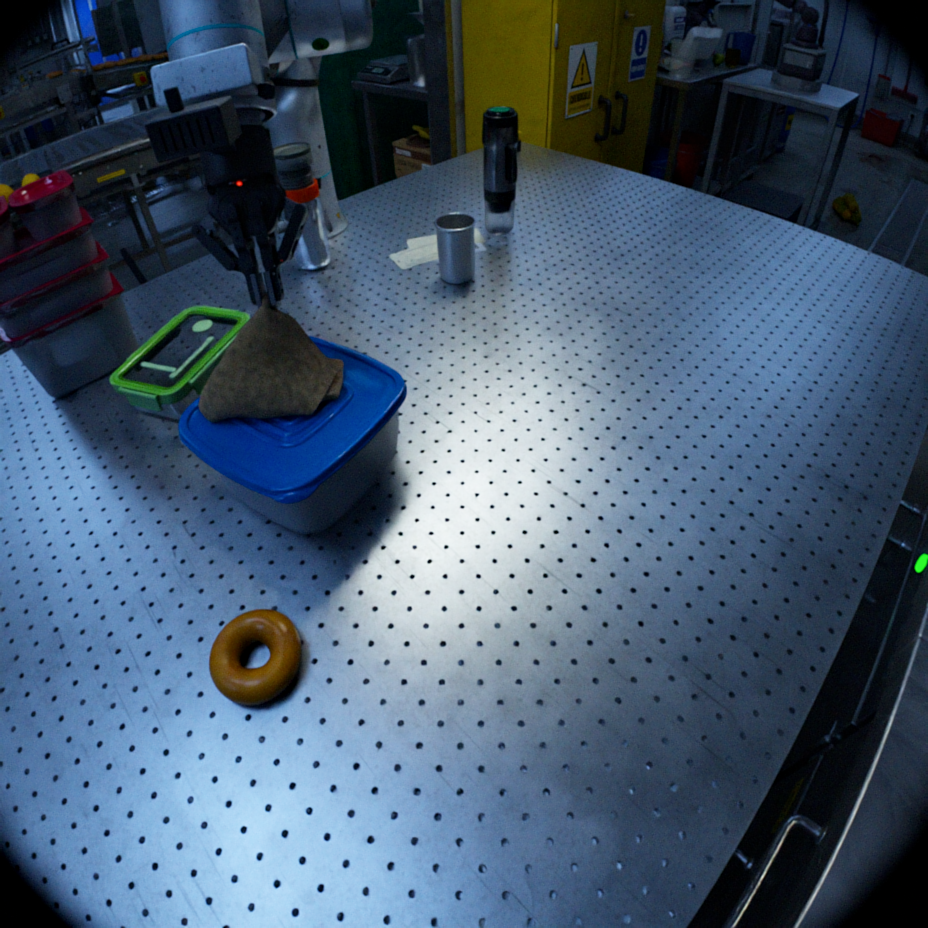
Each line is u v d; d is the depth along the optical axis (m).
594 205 1.200
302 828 0.394
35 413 0.773
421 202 1.252
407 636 0.505
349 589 0.543
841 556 0.538
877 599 0.733
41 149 1.990
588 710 0.450
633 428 0.694
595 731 0.437
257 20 0.456
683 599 0.517
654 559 0.551
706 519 0.583
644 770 0.413
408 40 2.053
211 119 0.387
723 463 0.638
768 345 0.803
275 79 0.921
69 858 0.368
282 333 0.564
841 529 0.561
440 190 1.302
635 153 2.338
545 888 0.360
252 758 0.432
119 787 0.414
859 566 0.527
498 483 0.633
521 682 0.473
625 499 0.608
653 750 0.423
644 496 0.609
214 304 0.965
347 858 0.379
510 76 1.838
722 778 0.403
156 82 0.424
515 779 0.415
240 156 0.480
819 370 0.757
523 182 1.319
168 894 0.361
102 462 0.689
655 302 0.898
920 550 0.659
